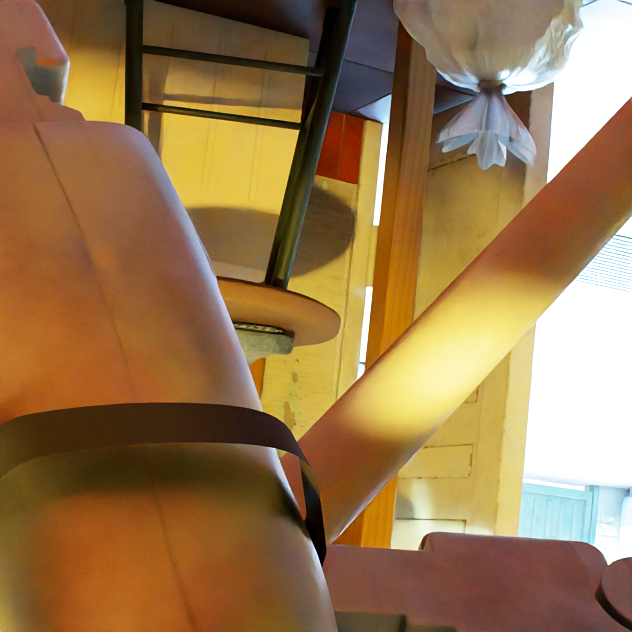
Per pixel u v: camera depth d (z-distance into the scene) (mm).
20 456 140
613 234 413
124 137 185
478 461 2131
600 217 406
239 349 167
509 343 392
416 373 377
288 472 363
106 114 2031
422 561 179
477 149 1798
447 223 2339
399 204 1949
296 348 2413
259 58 2133
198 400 157
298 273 2428
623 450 6987
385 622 170
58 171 174
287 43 2153
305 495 165
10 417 148
